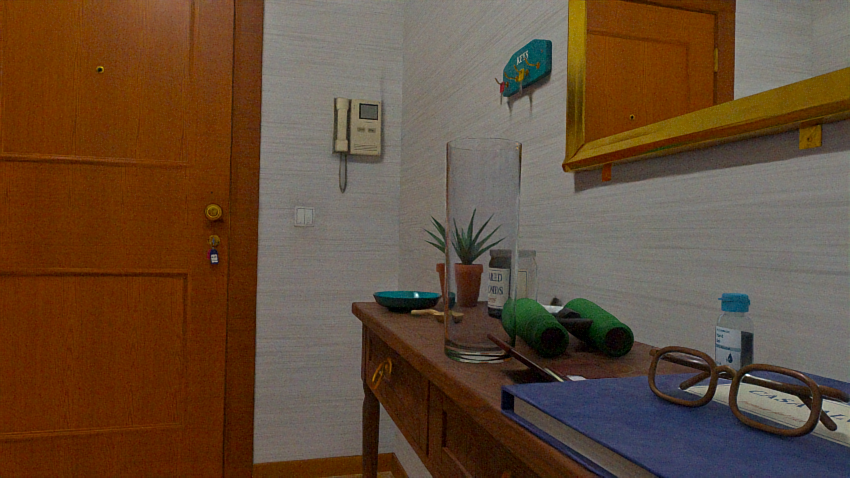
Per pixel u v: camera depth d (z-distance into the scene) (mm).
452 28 1735
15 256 1997
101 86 2077
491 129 1416
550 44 1122
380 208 2338
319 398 2271
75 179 2047
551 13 1130
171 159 2139
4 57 1993
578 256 1012
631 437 343
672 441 337
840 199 554
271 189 2224
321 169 2276
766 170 637
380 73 2340
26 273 2003
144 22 2116
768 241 632
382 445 2337
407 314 1052
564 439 383
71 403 2049
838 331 553
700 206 732
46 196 2023
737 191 675
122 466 2085
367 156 2325
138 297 2108
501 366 631
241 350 2178
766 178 637
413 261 2119
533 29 1205
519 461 476
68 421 2046
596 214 960
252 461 2203
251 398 2187
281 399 2232
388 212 2347
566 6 1073
